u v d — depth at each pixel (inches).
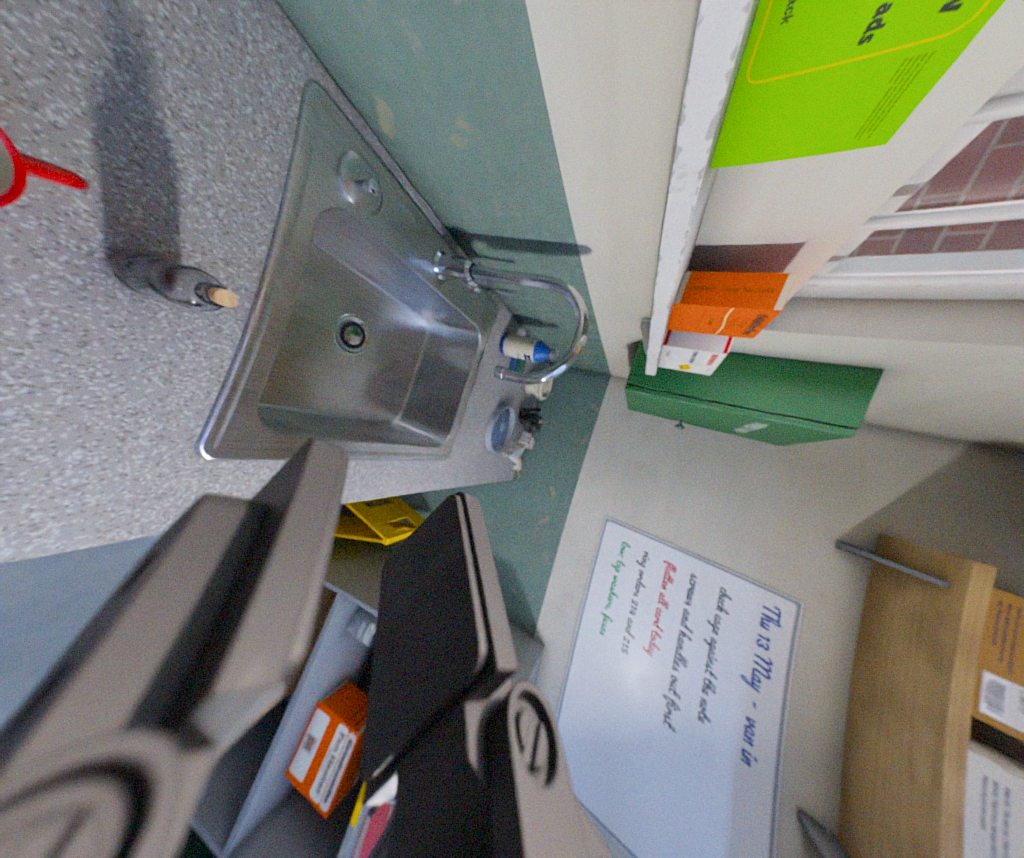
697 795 46.99
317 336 27.52
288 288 18.73
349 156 19.86
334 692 57.83
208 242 16.12
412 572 3.16
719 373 34.06
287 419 24.29
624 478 53.72
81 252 13.87
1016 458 42.55
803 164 15.50
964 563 35.15
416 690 2.49
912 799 36.10
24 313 13.40
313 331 27.17
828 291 26.92
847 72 9.58
